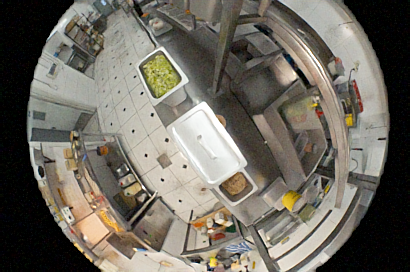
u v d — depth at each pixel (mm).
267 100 554
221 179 316
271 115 460
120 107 1407
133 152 1341
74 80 730
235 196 445
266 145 529
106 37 1665
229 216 959
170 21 624
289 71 517
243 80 547
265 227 445
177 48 583
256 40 427
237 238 461
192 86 555
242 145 528
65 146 402
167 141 1369
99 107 1402
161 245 506
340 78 590
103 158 1105
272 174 512
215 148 331
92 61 1459
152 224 704
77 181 393
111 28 1733
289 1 448
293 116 433
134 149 1346
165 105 543
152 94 359
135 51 1527
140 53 1518
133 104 1414
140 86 1444
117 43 1584
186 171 1334
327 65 582
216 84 433
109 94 1430
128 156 1332
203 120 339
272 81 568
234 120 540
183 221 1190
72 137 404
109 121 1380
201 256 398
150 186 1294
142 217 695
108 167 1115
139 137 1366
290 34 140
